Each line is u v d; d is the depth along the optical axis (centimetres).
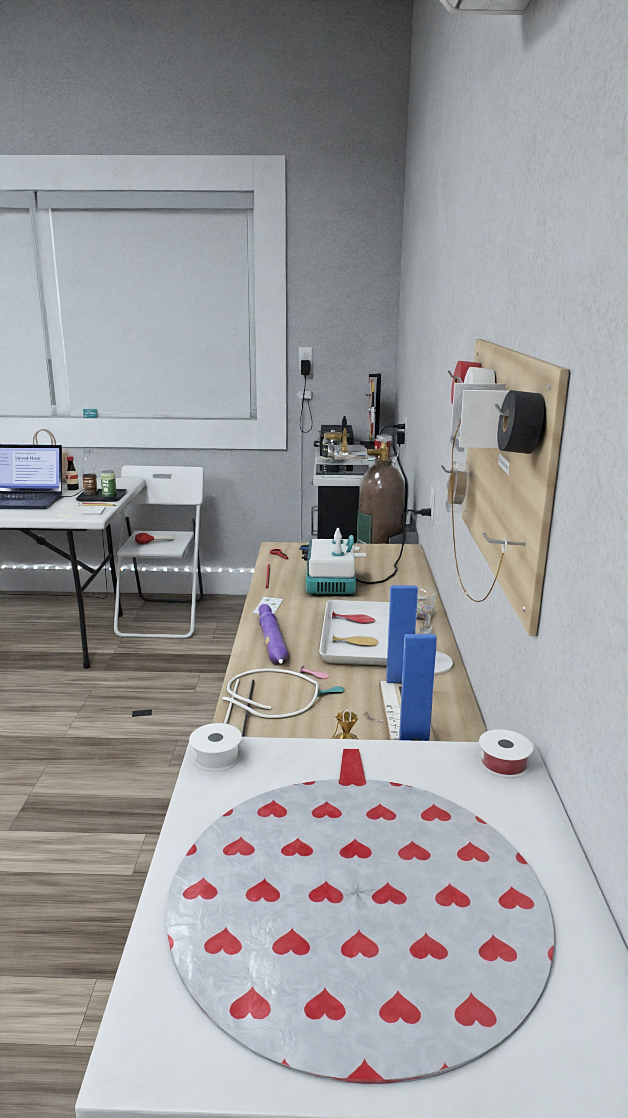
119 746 288.3
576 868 94.4
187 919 85.6
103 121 352.0
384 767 114.1
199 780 110.8
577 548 102.5
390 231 364.5
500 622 147.0
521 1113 66.3
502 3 132.5
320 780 110.4
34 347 392.8
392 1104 67.0
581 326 102.3
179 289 380.0
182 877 92.0
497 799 107.1
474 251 180.0
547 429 112.0
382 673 179.0
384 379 388.6
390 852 95.9
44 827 245.0
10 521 315.7
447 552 213.1
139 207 362.9
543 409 112.5
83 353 392.0
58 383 399.3
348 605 212.8
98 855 233.1
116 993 77.3
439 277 237.6
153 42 340.6
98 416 402.1
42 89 348.3
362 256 368.7
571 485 105.5
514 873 92.9
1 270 380.7
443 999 76.2
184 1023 74.2
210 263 375.4
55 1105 161.9
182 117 350.5
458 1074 69.6
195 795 107.5
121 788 264.2
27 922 208.4
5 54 343.9
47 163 357.1
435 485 239.0
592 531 96.8
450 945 82.4
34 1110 160.9
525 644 128.4
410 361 319.3
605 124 94.5
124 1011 75.4
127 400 399.5
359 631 200.1
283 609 214.2
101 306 383.9
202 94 347.0
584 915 87.3
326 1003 75.6
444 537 219.0
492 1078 69.3
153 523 419.3
